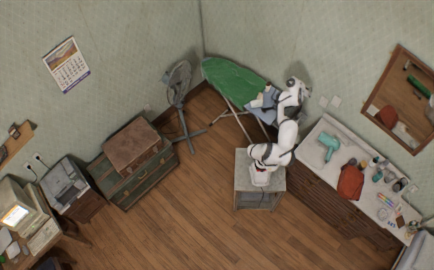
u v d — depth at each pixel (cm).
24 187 192.9
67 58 175.3
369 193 187.3
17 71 143.1
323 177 197.5
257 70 260.9
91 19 171.8
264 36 220.1
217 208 275.2
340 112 210.9
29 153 191.0
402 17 114.6
